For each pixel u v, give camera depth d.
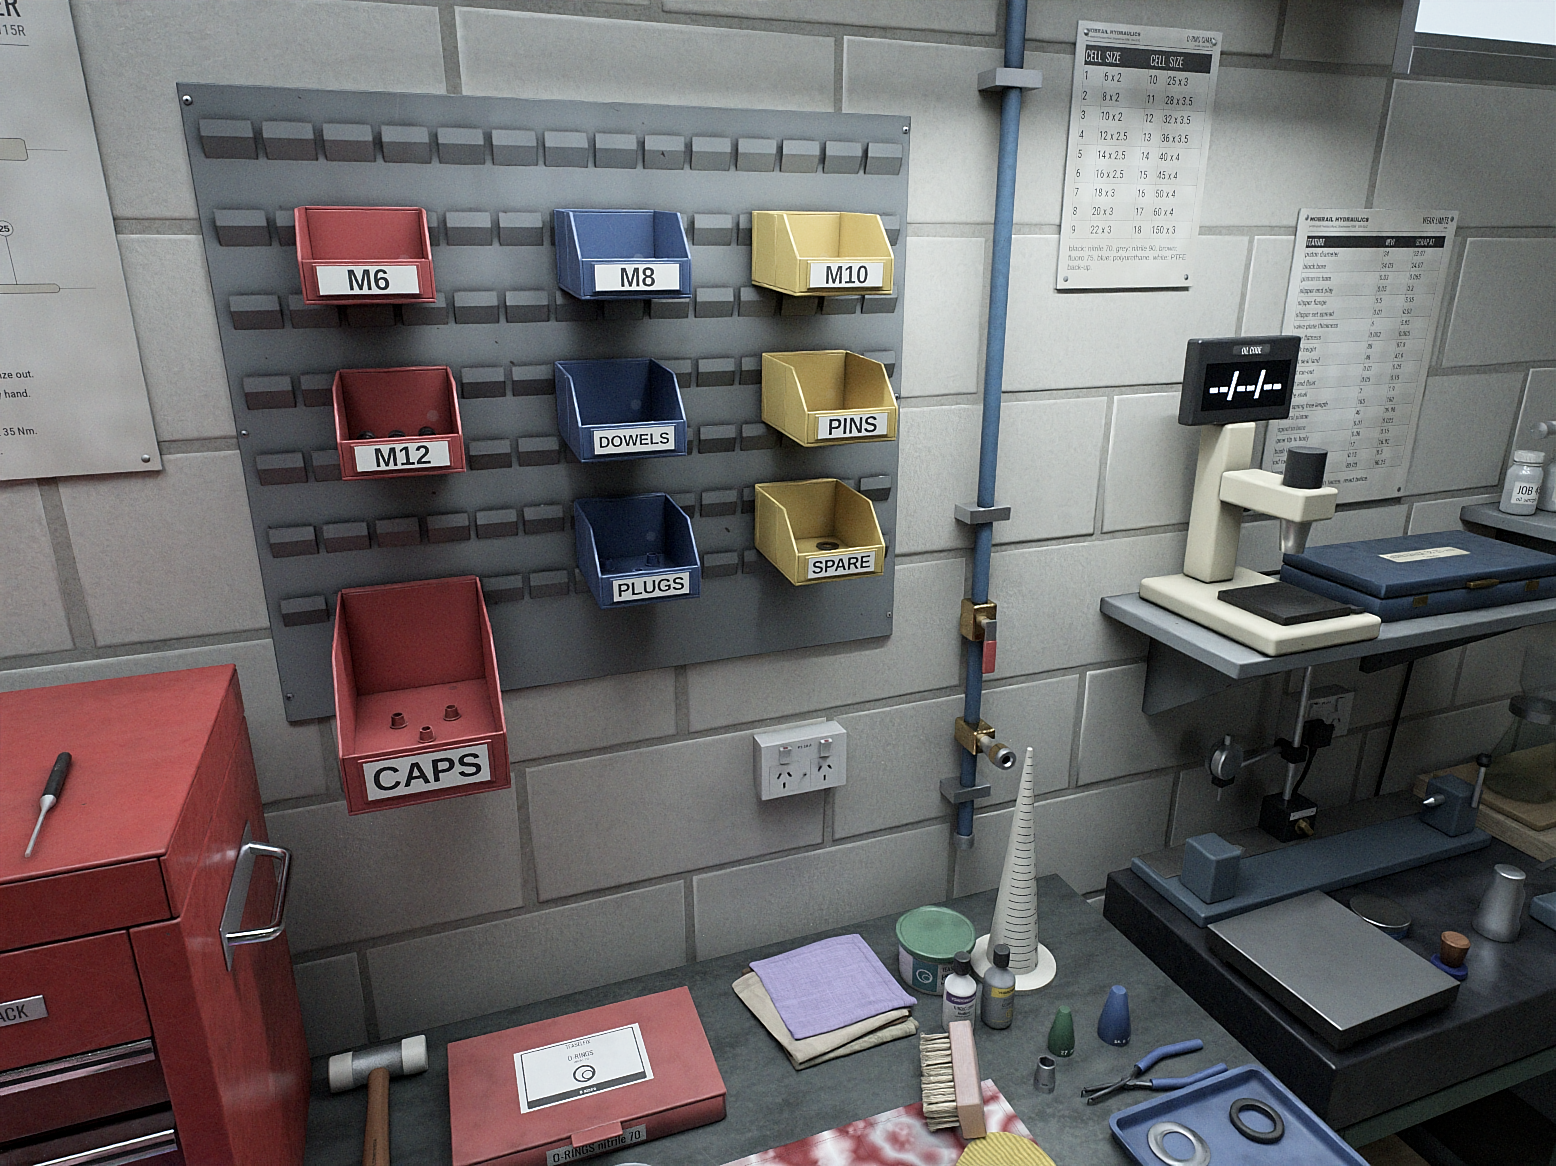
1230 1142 1.021
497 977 1.246
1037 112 1.159
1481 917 1.335
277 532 0.992
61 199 0.862
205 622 1.007
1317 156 1.315
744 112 1.039
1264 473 1.294
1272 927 1.289
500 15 0.941
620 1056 1.086
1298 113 1.285
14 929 0.641
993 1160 0.999
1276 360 1.295
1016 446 1.283
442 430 1.018
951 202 1.154
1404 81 1.328
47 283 0.876
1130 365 1.307
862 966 1.255
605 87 0.990
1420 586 1.303
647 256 1.037
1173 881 1.413
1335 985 1.187
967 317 1.205
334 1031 1.188
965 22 1.099
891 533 1.249
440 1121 1.053
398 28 0.917
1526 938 1.327
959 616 1.331
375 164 0.936
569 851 1.228
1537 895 1.415
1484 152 1.412
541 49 0.961
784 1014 1.175
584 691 1.173
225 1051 0.752
